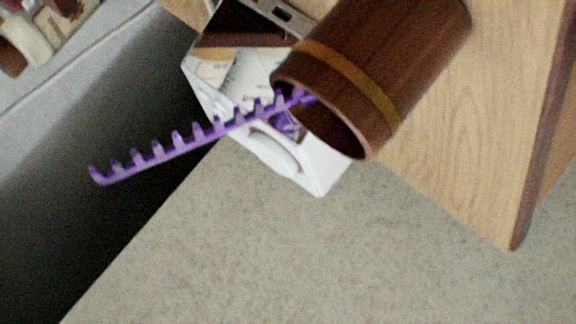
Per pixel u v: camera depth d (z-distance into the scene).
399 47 0.626
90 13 0.938
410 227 1.048
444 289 1.026
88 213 1.358
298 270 1.044
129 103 1.278
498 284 1.023
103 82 1.204
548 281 1.019
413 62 0.630
